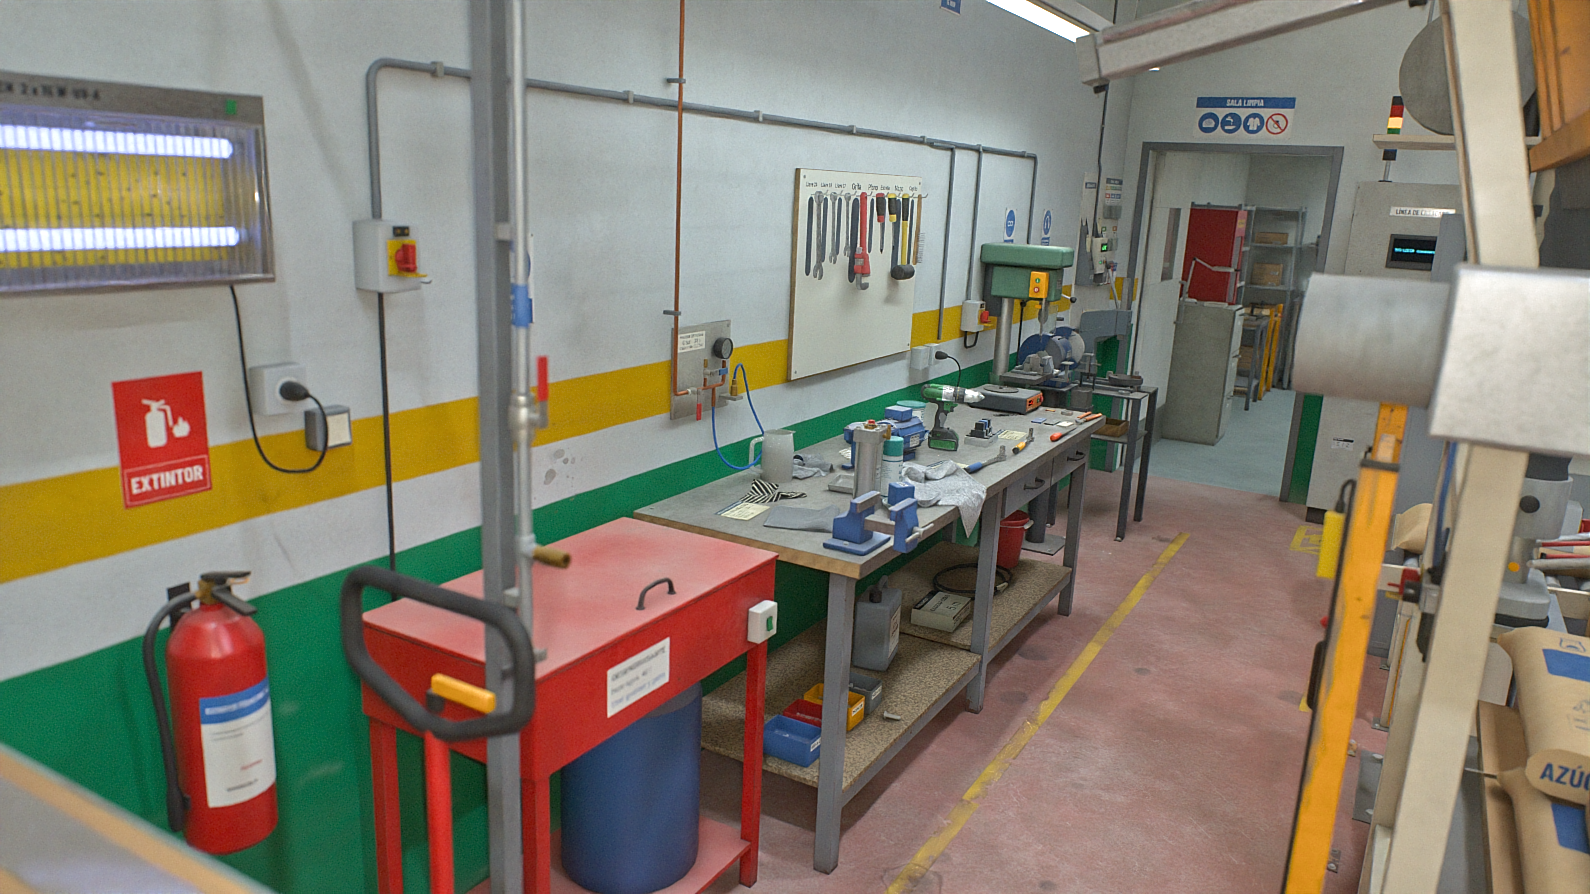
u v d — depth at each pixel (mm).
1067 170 5906
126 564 1797
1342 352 1462
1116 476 7229
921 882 2898
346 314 2089
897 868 2953
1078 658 4350
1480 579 1596
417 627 2129
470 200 2311
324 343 2057
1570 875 1751
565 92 2505
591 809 2531
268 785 1910
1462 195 2292
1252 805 3348
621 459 2902
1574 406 1330
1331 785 1648
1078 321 6527
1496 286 1347
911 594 4321
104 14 1637
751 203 3253
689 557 2596
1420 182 6146
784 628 3872
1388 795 2661
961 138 4564
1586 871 1762
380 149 2097
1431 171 6110
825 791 2862
